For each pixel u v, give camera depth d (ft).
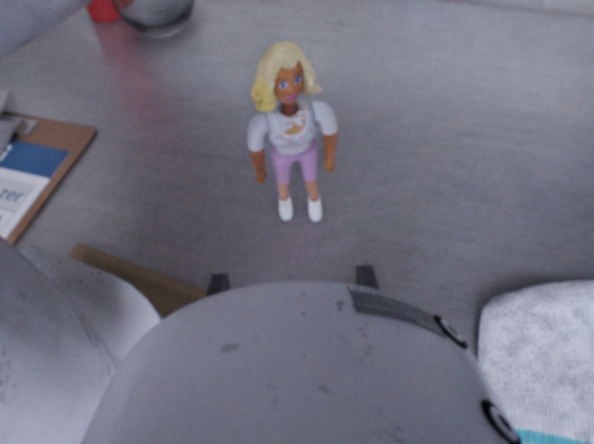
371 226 1.063
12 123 1.322
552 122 1.199
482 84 1.304
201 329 0.246
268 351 0.219
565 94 1.254
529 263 0.975
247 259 1.042
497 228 1.031
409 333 0.243
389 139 1.213
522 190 1.084
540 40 1.397
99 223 1.138
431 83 1.324
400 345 0.231
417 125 1.233
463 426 0.193
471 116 1.236
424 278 0.977
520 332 0.832
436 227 1.047
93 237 1.115
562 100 1.242
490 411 0.215
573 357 0.796
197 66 1.465
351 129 1.245
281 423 0.179
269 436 0.174
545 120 1.205
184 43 1.545
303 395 0.192
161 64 1.489
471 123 1.221
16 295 0.430
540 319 0.822
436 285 0.966
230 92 1.377
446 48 1.410
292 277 1.006
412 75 1.351
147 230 1.112
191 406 0.196
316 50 1.458
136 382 0.231
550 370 0.799
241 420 0.182
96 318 0.657
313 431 0.175
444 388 0.212
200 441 0.177
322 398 0.190
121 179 1.215
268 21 1.575
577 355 0.794
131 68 1.492
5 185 1.227
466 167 1.138
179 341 0.244
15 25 0.280
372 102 1.299
